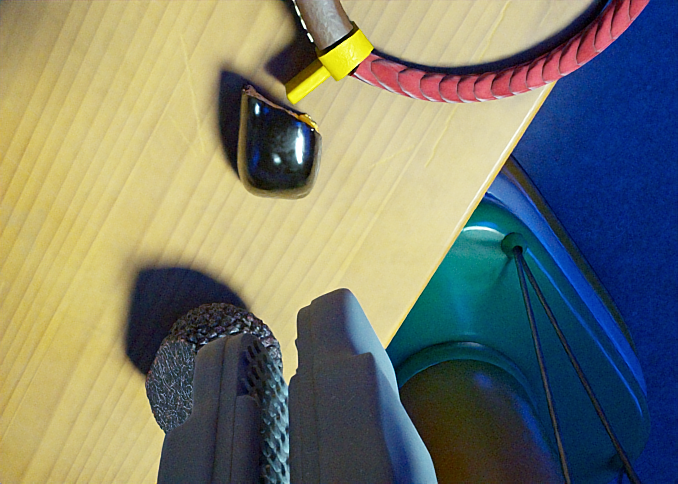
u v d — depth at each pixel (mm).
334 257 312
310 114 293
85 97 288
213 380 153
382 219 307
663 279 1197
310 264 312
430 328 928
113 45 283
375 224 308
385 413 129
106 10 279
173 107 291
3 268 309
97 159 296
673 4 1065
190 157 297
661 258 1186
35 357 322
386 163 300
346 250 311
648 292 1203
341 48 263
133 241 307
